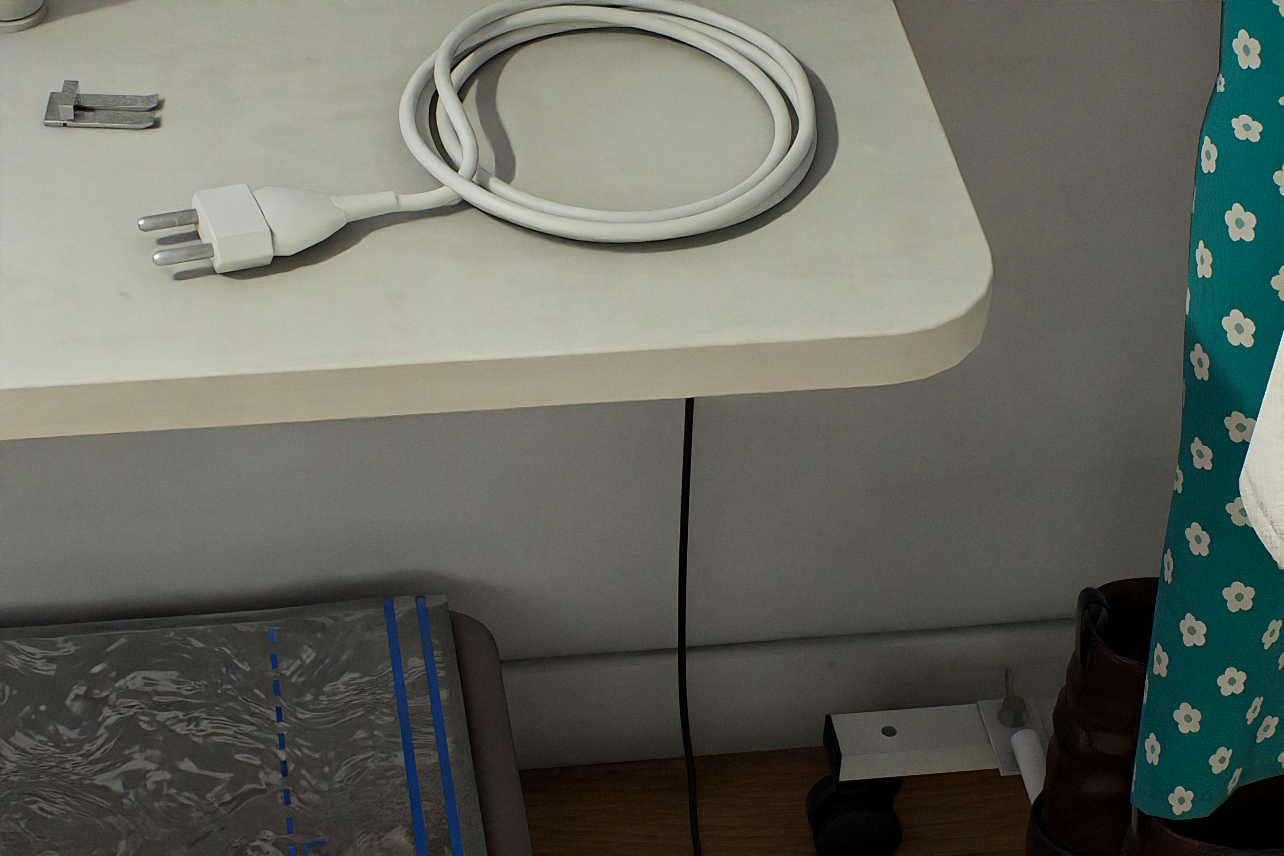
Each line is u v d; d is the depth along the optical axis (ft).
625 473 5.745
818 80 3.600
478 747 5.485
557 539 5.824
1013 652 6.144
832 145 3.503
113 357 3.168
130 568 5.712
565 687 6.021
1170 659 4.164
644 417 5.667
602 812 6.073
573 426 5.655
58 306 3.226
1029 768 5.701
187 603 5.787
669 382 3.253
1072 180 5.469
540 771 6.148
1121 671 5.109
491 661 5.645
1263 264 3.749
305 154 3.446
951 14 5.210
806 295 3.295
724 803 6.105
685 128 3.516
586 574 5.891
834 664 6.091
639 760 6.182
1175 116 5.414
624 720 6.102
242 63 3.574
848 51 3.648
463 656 5.655
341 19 3.651
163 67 3.561
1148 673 4.245
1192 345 3.907
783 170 3.403
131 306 3.231
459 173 3.373
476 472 5.690
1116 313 5.678
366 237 3.337
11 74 3.537
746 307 3.275
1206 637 4.104
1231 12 3.603
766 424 5.721
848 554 5.960
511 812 5.370
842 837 5.909
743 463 5.773
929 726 5.849
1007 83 5.316
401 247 3.327
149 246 3.309
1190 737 4.211
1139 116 5.403
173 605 5.785
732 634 6.048
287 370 3.169
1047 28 5.257
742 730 6.169
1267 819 5.058
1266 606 4.054
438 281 3.286
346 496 5.680
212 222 3.264
